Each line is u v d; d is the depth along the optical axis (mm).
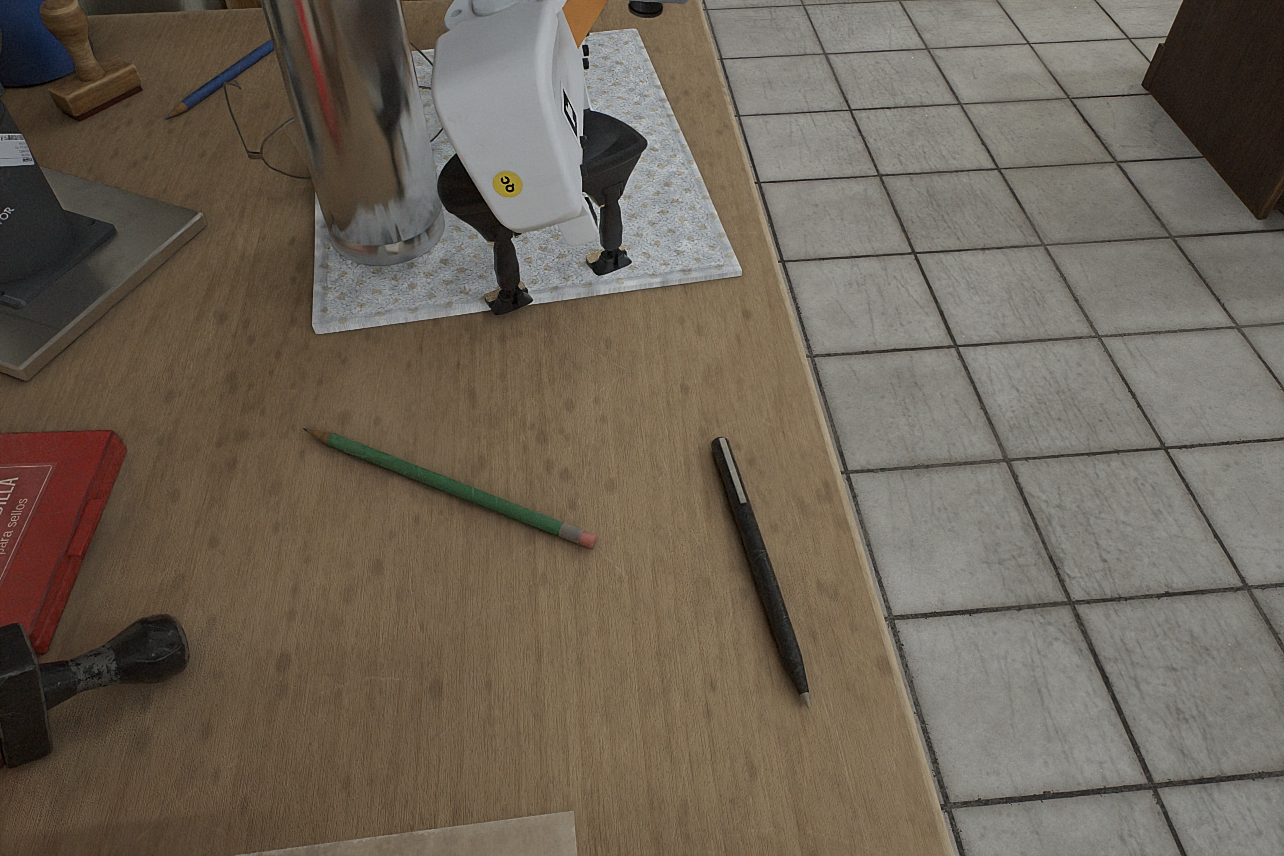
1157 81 2385
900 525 1552
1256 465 1631
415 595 422
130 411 494
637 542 440
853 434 1679
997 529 1546
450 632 410
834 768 371
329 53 462
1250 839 1229
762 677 396
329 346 525
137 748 377
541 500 456
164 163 640
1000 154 2244
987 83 2454
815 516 449
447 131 400
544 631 410
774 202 2124
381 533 444
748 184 623
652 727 382
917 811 360
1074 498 1586
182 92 700
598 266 557
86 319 530
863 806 361
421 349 523
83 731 381
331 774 370
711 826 357
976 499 1585
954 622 1435
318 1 443
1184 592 1468
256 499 457
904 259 1993
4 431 485
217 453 475
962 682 1372
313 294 547
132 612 417
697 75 714
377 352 522
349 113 486
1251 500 1583
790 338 528
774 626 404
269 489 461
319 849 270
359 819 359
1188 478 1613
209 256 576
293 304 548
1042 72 2489
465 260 567
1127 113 2359
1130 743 1312
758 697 390
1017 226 2065
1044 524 1552
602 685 394
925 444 1664
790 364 515
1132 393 1742
